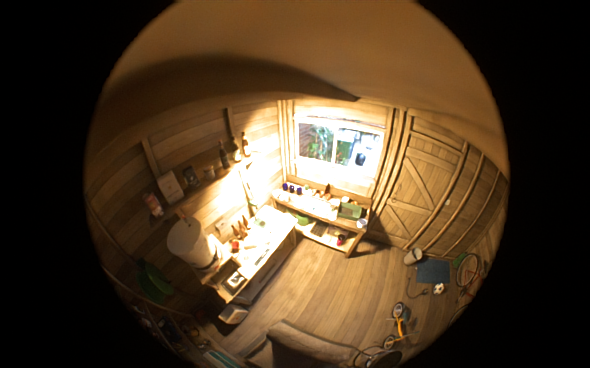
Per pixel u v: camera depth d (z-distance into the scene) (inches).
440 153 33.71
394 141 45.06
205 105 4.94
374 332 24.97
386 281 51.27
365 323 32.30
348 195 70.15
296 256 75.42
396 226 63.77
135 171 16.95
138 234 17.22
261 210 72.09
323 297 51.51
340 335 29.47
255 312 43.22
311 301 50.07
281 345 14.20
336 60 6.33
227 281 37.17
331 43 3.84
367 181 57.94
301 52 5.31
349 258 70.78
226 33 2.16
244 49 4.01
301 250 79.05
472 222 23.47
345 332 30.53
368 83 12.61
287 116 68.07
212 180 36.18
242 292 49.14
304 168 80.77
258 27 2.32
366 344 19.32
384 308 36.55
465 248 27.40
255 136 57.74
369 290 49.74
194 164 35.91
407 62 3.23
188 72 3.30
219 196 48.48
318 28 2.60
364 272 60.58
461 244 31.23
